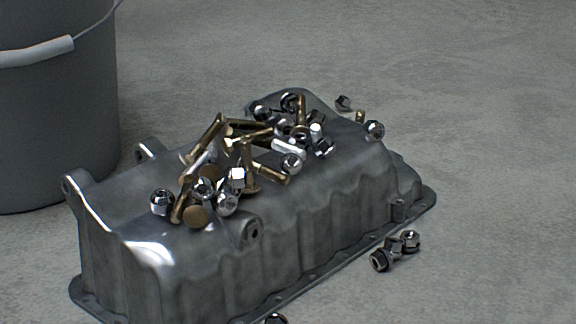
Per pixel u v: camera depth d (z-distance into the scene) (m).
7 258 0.965
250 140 0.858
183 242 0.810
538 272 0.924
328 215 0.921
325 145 0.921
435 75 1.406
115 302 0.859
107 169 1.122
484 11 1.688
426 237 0.990
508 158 1.153
